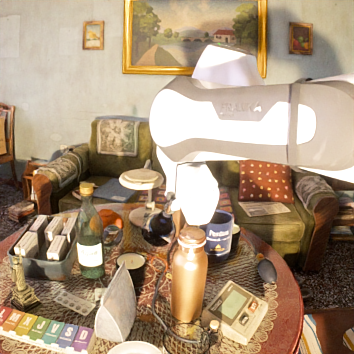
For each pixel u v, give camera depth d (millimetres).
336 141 156
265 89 208
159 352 420
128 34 2450
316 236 1465
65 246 704
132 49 2469
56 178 1787
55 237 703
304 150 174
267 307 529
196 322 475
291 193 1765
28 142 2777
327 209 1440
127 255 706
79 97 2616
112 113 2571
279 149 190
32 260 613
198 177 441
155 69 2438
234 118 226
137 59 2469
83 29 2527
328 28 2155
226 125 234
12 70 2732
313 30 2183
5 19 2696
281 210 1643
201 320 503
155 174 853
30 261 616
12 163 2680
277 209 1659
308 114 174
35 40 2648
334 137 157
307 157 172
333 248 1794
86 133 2639
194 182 436
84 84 2594
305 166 177
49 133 2716
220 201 1828
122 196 1865
